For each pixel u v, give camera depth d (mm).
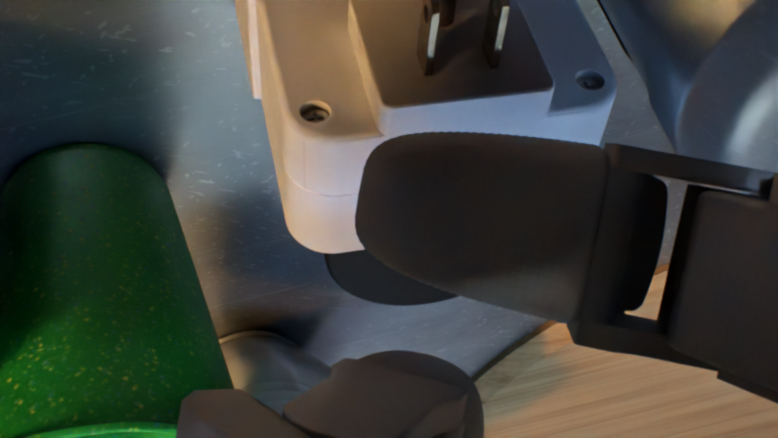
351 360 105
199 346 248
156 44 263
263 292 366
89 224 259
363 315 394
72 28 253
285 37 193
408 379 102
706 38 175
